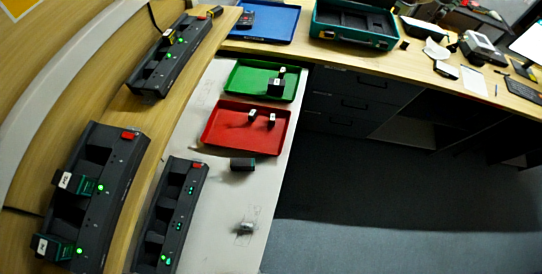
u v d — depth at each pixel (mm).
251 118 821
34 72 275
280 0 1132
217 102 847
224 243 658
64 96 357
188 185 673
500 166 1771
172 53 524
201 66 561
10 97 244
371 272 1340
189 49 548
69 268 288
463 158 1785
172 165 697
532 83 1060
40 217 329
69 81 331
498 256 1369
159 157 460
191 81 538
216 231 673
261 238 673
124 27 451
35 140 311
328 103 1308
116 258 348
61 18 282
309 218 1507
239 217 699
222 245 654
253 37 955
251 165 720
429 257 1389
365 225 1499
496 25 1554
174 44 539
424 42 1080
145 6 485
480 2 1737
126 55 500
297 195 1577
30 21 228
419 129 1750
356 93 1165
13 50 222
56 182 317
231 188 740
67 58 309
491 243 1428
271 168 780
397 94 1100
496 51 1088
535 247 1384
